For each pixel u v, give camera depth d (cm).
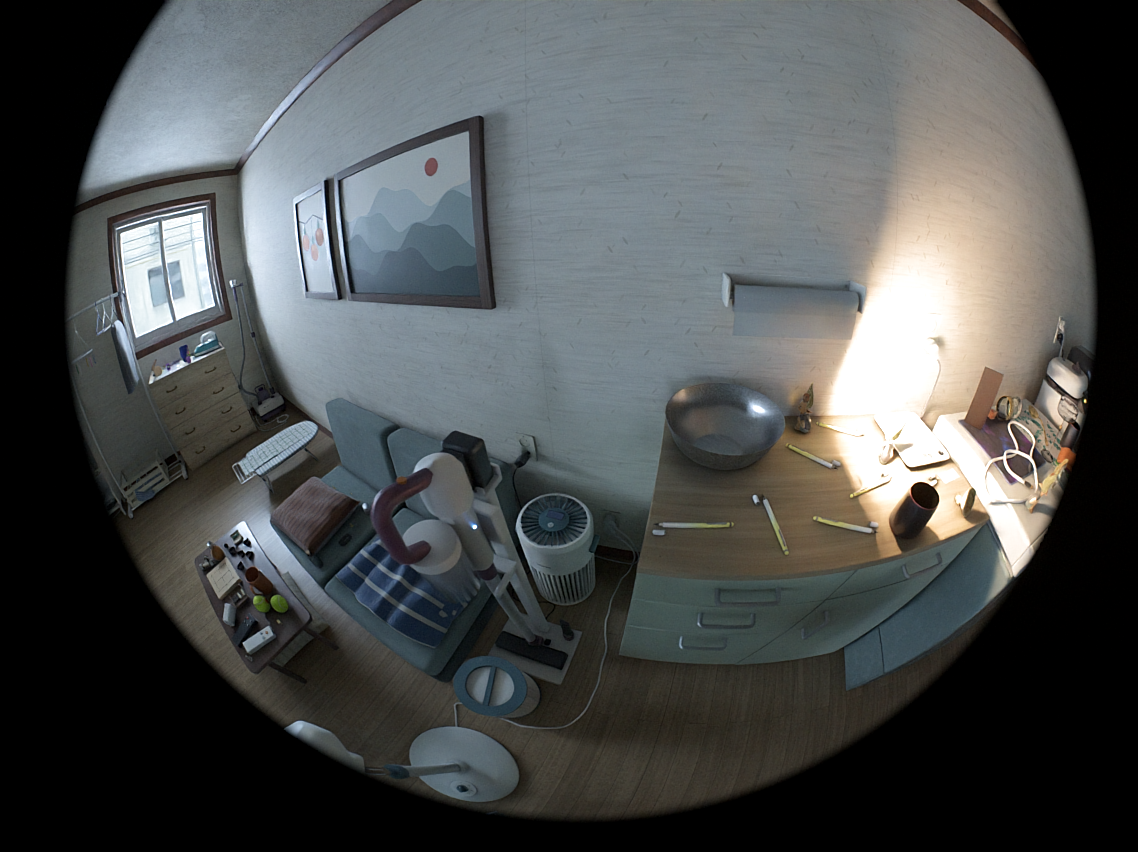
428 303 91.6
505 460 105.6
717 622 37.9
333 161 95.1
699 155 59.7
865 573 24.9
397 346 107.3
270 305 157.4
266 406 173.3
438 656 47.8
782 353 65.4
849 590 26.7
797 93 47.5
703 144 58.6
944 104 29.8
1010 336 32.6
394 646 46.4
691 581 34.9
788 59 45.3
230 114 74.8
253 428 150.8
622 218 69.1
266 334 178.6
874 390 58.3
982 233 34.2
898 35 28.9
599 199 69.5
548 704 42.4
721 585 33.6
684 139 59.6
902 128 39.1
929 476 32.1
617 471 90.7
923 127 35.9
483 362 94.1
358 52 77.3
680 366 74.7
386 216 89.8
